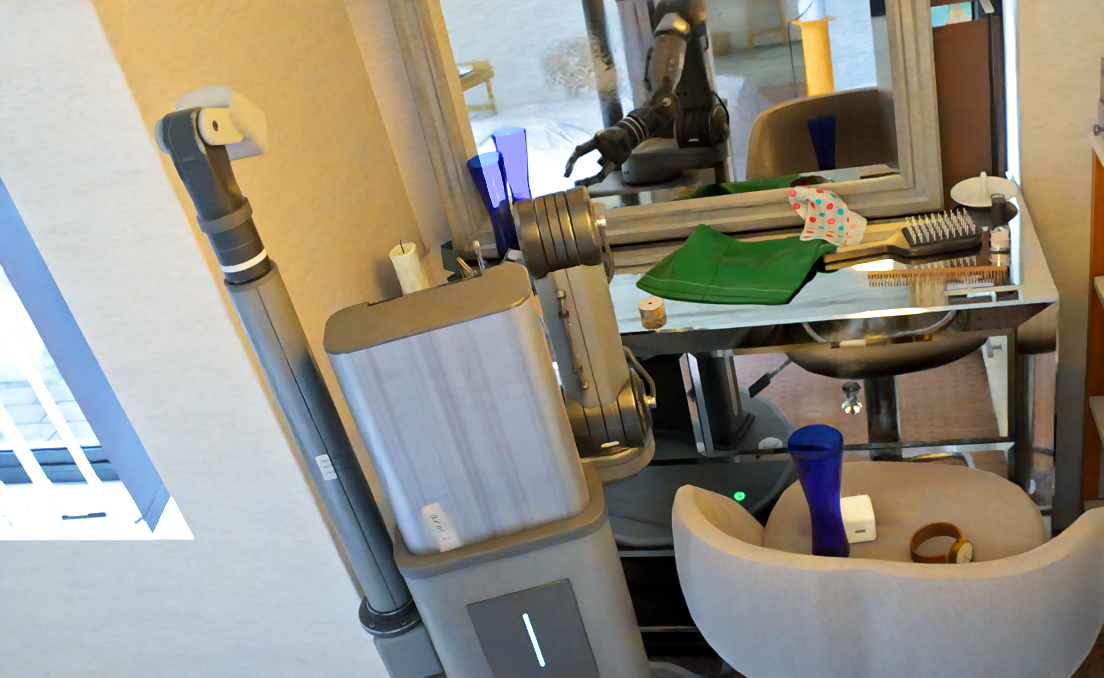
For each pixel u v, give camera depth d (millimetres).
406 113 1851
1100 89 1535
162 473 1584
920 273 1454
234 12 1441
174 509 1736
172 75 1297
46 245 1380
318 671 1782
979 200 1583
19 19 1194
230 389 1451
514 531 1066
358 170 1763
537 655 1134
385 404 973
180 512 1626
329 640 1725
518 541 1055
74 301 1425
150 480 1692
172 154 895
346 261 1697
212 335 1403
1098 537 947
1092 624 967
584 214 1101
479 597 1086
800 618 999
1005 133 1784
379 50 1795
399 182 1915
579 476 1056
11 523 1776
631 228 1730
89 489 1852
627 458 1225
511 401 987
